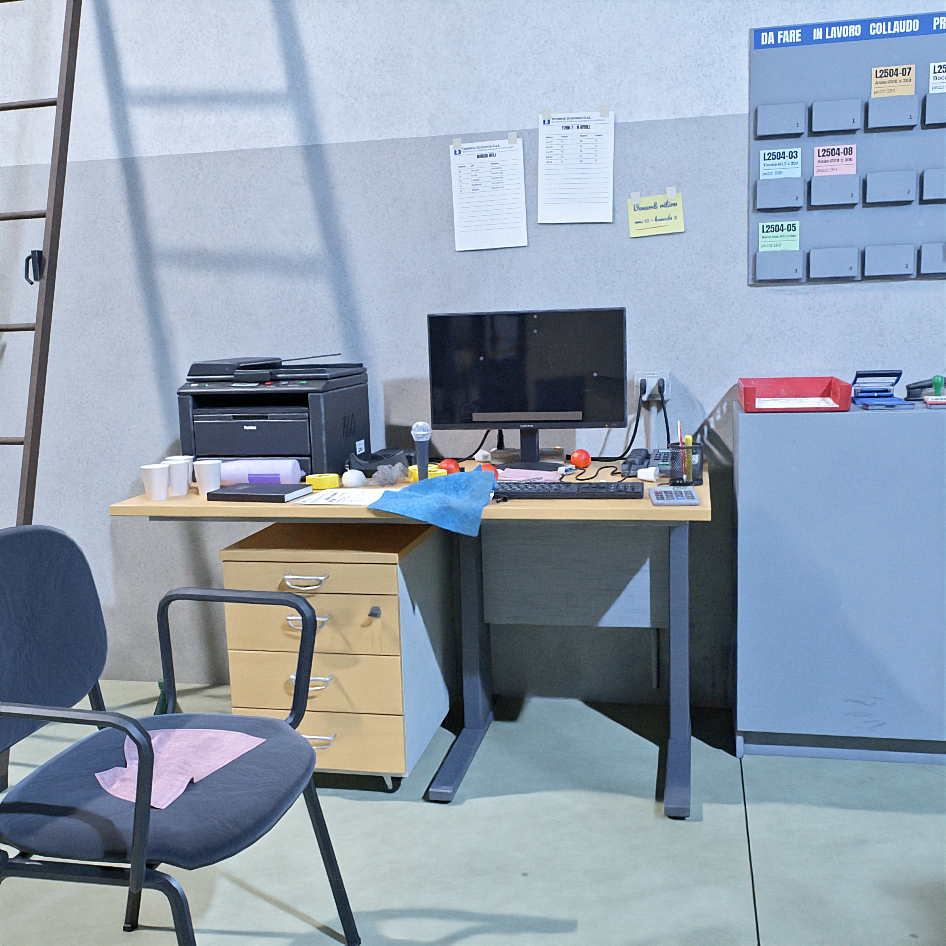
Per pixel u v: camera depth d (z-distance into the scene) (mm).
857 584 2562
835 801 2453
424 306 3067
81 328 3309
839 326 2835
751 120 2798
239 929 2011
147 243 3220
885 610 2557
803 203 2801
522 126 2932
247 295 3177
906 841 2260
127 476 3353
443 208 3013
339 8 2990
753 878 2133
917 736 2586
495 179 2968
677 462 2666
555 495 2358
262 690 2538
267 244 3139
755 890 2088
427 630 2700
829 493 2544
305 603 1889
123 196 3213
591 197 2919
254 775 1629
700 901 2055
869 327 2819
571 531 2787
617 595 2786
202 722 1837
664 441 2979
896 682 2578
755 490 2580
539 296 2992
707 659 3046
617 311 2734
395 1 2954
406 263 3059
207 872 2226
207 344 3228
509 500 2368
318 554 2449
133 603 3417
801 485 2555
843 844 2256
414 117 2991
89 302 3290
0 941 1999
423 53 2959
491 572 2850
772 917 1993
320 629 2481
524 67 2907
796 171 2790
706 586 3015
